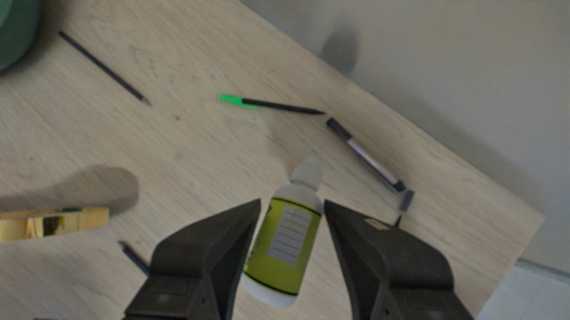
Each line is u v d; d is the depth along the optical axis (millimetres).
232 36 296
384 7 226
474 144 308
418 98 302
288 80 290
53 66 296
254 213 128
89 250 274
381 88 334
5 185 283
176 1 302
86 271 272
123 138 286
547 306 951
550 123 217
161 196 279
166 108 289
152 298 63
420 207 273
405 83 295
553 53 171
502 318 949
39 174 284
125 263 272
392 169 277
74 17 302
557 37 162
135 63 295
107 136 287
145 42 297
